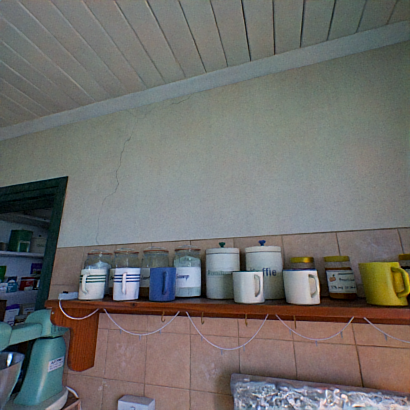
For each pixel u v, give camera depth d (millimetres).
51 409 730
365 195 781
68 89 1146
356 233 755
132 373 846
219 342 788
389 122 820
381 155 799
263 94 1004
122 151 1154
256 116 985
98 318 938
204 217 930
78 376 904
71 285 1028
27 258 2318
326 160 850
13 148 1424
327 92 919
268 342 746
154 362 834
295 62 982
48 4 784
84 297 739
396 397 556
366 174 797
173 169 1036
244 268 829
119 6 793
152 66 1027
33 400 743
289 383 628
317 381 683
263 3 792
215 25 861
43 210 2227
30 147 1378
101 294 769
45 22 839
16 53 957
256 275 600
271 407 614
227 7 802
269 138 940
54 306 750
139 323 889
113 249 1013
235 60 1004
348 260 658
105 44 924
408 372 630
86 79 1089
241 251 848
